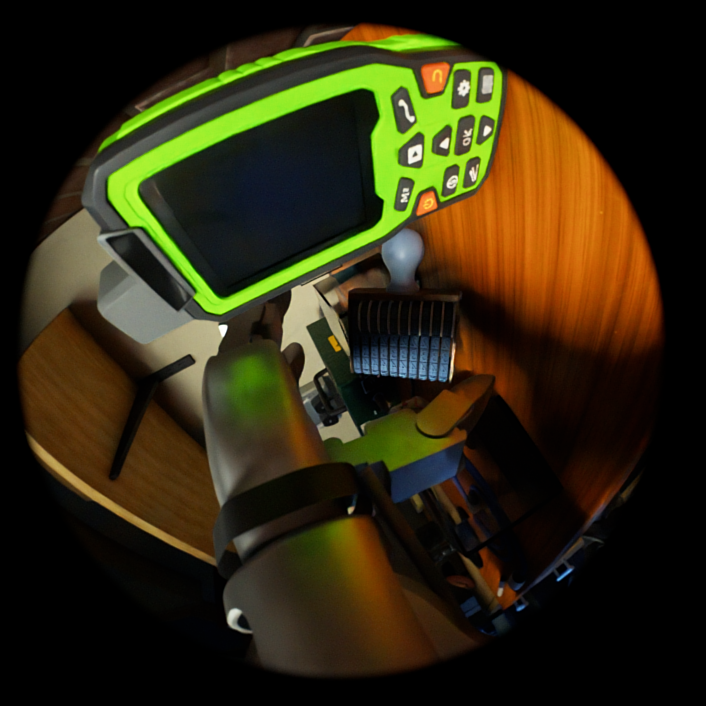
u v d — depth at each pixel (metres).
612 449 0.116
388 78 0.069
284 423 0.092
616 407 0.106
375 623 0.052
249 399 0.096
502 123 0.096
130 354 0.581
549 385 0.144
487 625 7.033
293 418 0.094
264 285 0.108
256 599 0.059
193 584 1.087
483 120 0.089
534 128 0.085
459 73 0.072
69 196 0.298
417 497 1.015
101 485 0.385
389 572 0.064
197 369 0.653
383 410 0.453
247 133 0.067
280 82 0.059
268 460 0.085
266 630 0.054
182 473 0.608
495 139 0.099
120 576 0.817
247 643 0.974
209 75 0.188
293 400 0.100
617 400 0.104
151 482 0.499
